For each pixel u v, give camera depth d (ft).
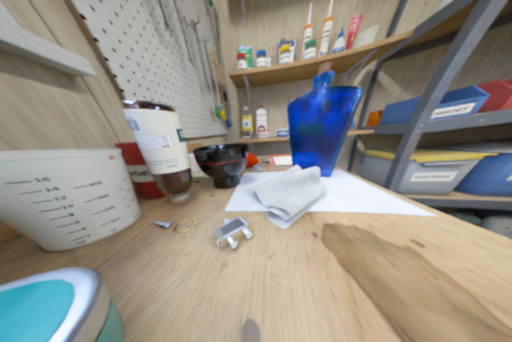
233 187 1.049
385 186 2.817
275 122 3.689
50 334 0.231
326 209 0.691
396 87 3.252
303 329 0.310
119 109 1.130
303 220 0.624
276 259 0.450
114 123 1.088
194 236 0.577
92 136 0.970
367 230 0.554
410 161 2.645
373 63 3.135
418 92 3.269
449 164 2.569
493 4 1.957
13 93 0.776
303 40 2.919
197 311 0.348
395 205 0.703
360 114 3.449
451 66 2.110
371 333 0.311
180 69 1.799
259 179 1.172
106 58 1.037
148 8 1.451
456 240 0.524
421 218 0.620
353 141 3.680
